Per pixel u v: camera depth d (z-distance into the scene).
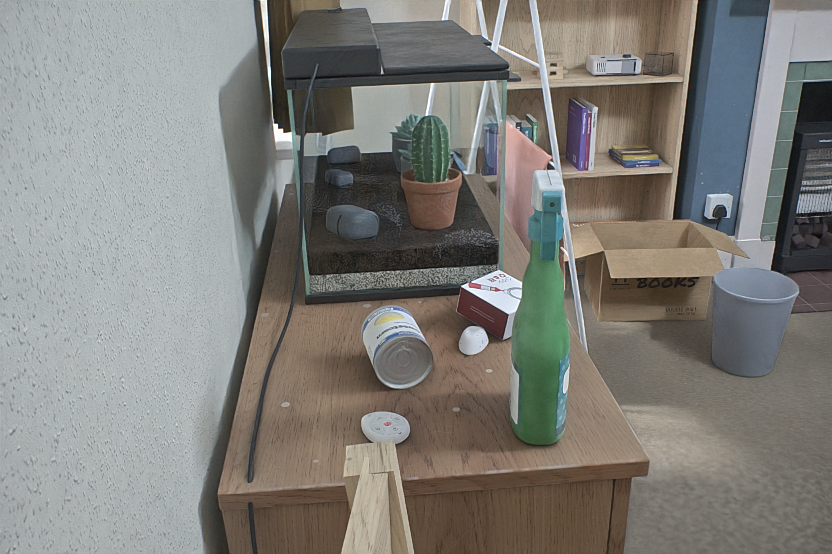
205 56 0.914
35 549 0.379
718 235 2.797
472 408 0.841
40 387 0.397
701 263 2.557
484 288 0.997
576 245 2.742
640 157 2.954
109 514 0.488
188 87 0.807
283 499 0.733
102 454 0.482
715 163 2.868
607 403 0.842
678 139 2.890
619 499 0.783
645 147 3.065
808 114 3.113
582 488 0.772
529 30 2.943
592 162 2.929
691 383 2.349
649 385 2.345
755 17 2.658
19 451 0.368
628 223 2.872
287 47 0.953
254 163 1.303
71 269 0.449
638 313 2.720
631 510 1.845
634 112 3.111
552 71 2.857
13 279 0.374
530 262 0.741
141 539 0.550
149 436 0.587
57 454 0.413
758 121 2.783
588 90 3.058
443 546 0.787
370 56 0.956
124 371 0.536
